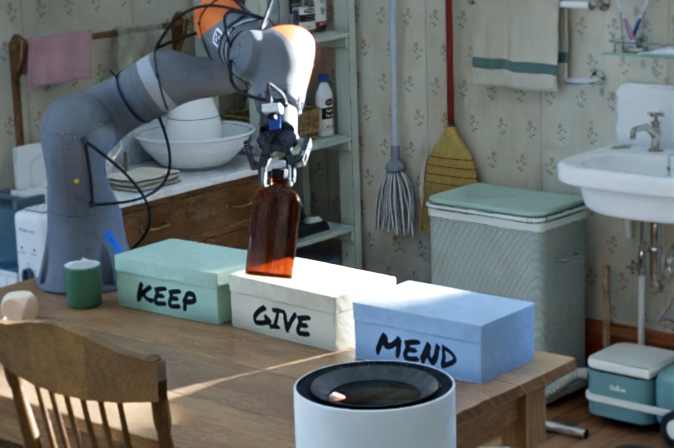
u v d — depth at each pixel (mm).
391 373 2590
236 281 3546
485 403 3071
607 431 5039
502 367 3207
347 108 5851
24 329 2853
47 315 3716
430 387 2513
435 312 3223
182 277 3634
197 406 3087
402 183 5769
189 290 3632
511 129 5518
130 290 3748
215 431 2954
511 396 3134
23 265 4829
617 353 5093
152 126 5499
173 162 5279
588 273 5433
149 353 3416
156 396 2697
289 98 3375
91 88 3916
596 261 5404
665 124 5110
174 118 5309
